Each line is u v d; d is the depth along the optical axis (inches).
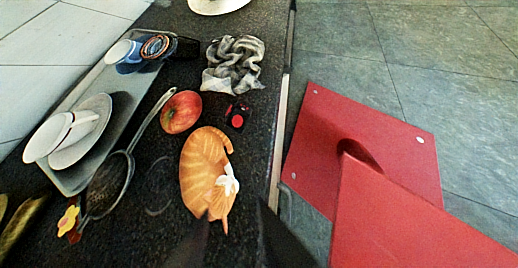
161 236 6.76
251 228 6.23
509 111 22.71
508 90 24.16
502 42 28.44
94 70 14.78
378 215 7.75
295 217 21.57
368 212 7.89
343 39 37.30
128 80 13.42
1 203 9.21
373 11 40.22
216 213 6.00
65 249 7.32
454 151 21.64
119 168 8.87
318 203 21.60
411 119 24.94
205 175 6.88
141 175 8.48
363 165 8.99
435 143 22.59
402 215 7.57
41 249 7.55
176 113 8.41
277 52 11.30
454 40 30.76
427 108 25.29
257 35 12.90
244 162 7.66
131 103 11.75
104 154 9.75
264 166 7.37
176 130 8.05
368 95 28.59
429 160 21.47
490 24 30.92
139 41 16.01
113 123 11.03
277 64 10.67
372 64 31.90
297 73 34.85
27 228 7.96
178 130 8.10
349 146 22.66
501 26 30.17
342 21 40.75
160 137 9.55
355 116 26.80
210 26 15.32
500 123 22.19
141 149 9.38
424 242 6.97
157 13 19.90
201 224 3.05
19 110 12.21
